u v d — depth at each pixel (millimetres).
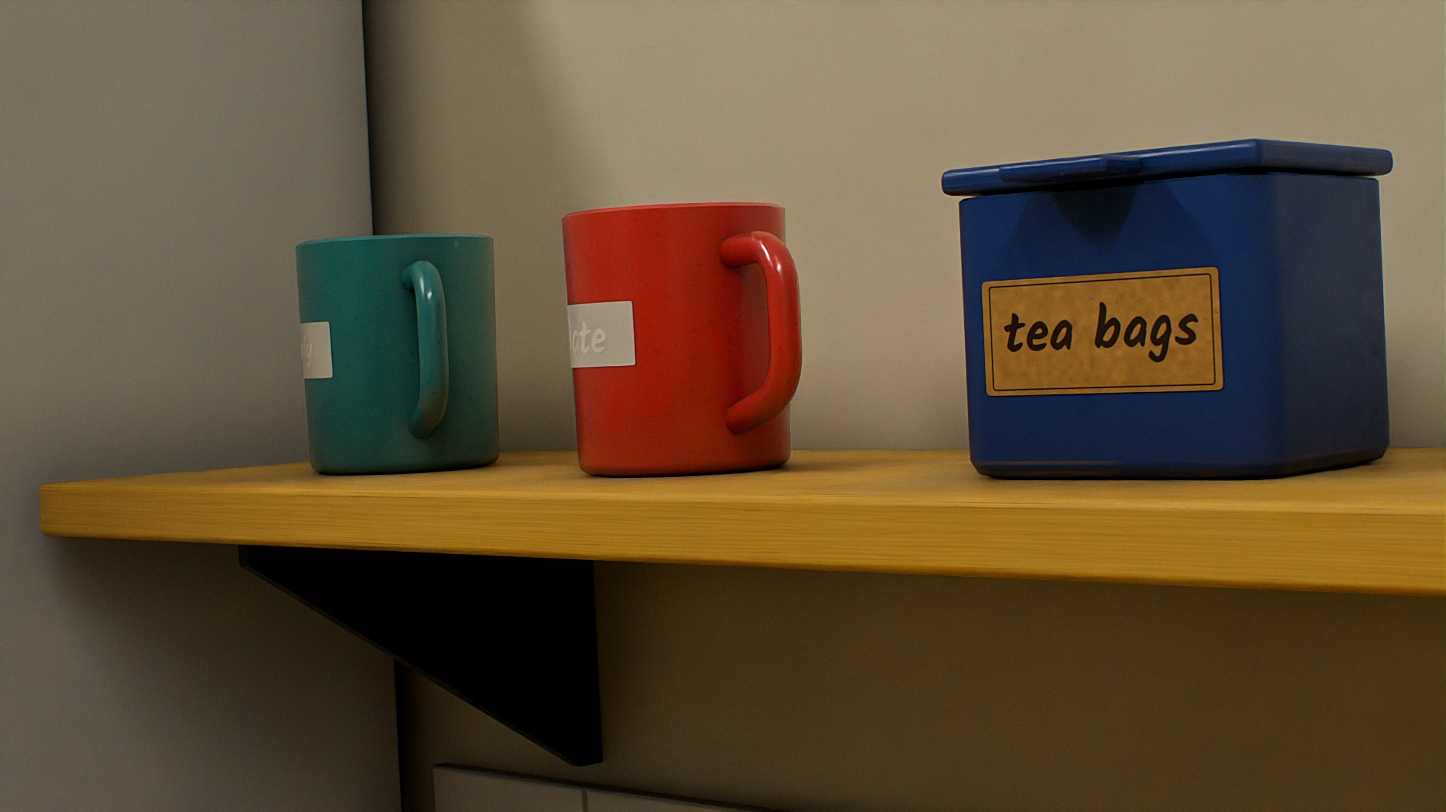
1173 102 827
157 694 1030
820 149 944
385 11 1135
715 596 997
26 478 986
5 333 980
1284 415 638
